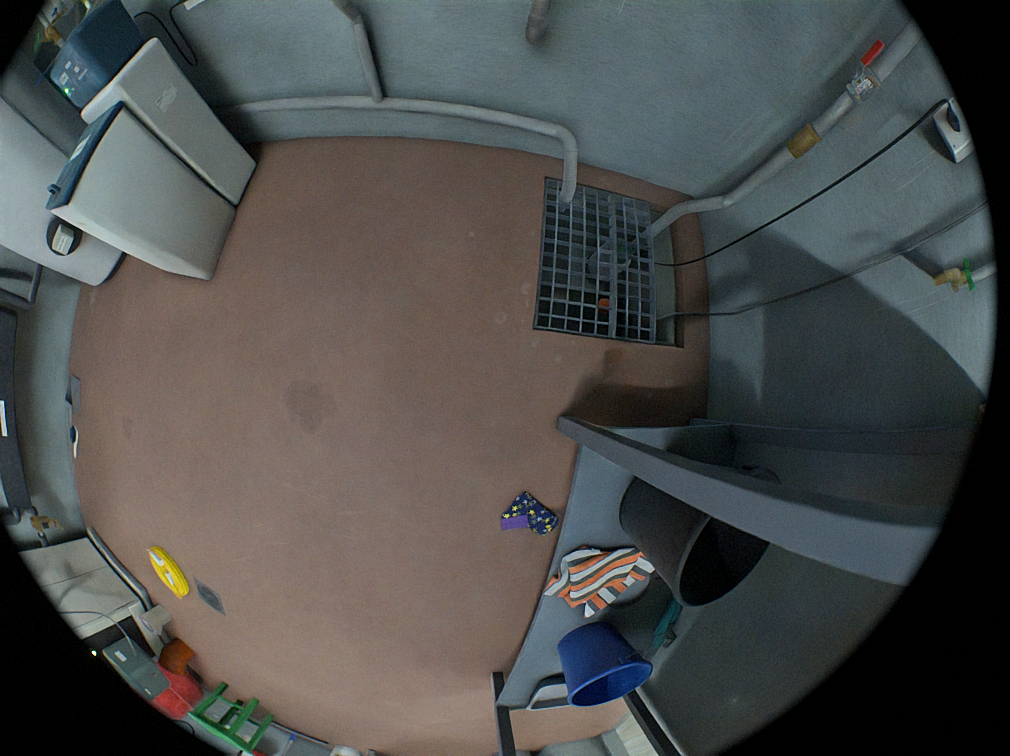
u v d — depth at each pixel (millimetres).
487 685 427
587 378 741
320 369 724
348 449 675
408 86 702
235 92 648
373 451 678
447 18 481
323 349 738
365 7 441
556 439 700
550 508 651
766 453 438
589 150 854
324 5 416
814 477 266
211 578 477
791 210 374
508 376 738
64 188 176
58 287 534
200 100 503
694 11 304
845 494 162
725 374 679
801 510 84
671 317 835
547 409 719
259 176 876
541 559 607
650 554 331
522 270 808
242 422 670
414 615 538
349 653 454
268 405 690
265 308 758
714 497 182
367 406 707
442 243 821
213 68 518
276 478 636
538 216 852
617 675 243
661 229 885
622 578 427
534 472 677
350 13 409
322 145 908
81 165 198
